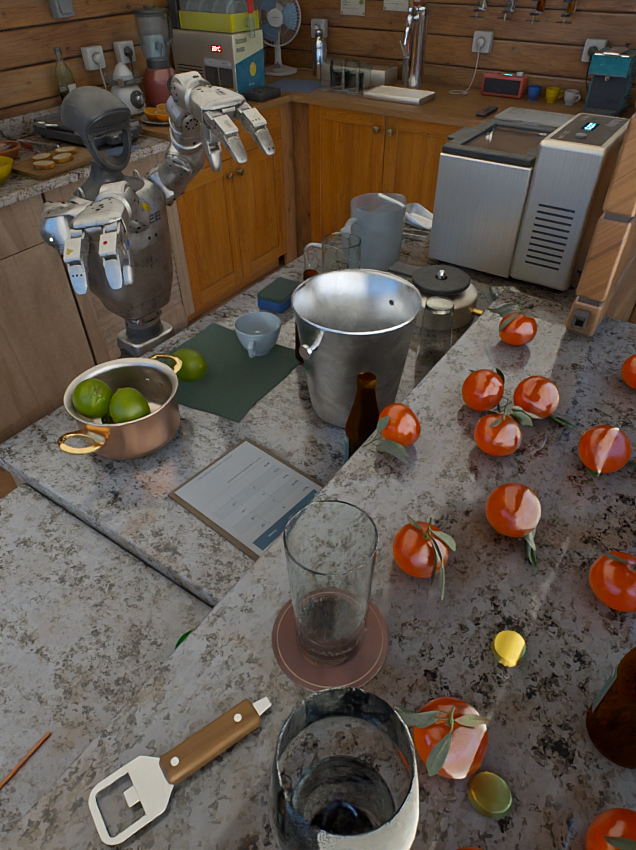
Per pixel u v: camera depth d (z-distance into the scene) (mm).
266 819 426
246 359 1128
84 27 2523
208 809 431
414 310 912
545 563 592
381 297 975
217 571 761
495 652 517
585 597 561
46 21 2387
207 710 485
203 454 929
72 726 640
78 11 2477
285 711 484
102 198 928
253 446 936
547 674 505
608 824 386
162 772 442
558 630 536
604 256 824
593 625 539
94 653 704
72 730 637
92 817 428
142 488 875
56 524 856
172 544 795
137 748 463
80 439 878
